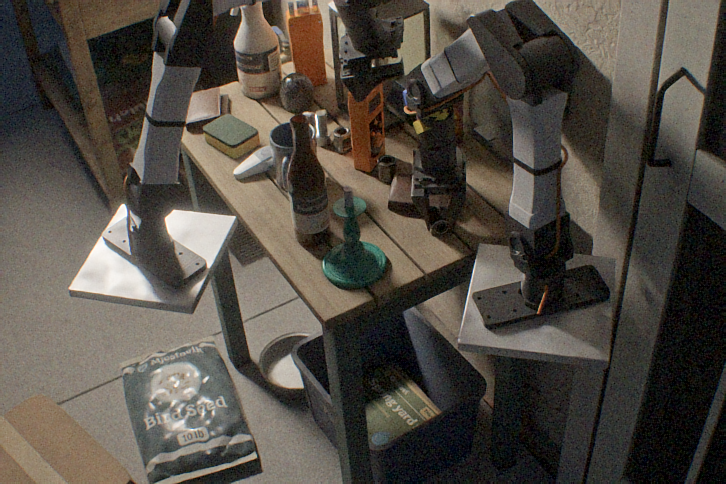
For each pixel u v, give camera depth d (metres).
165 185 1.398
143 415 2.103
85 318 2.463
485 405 2.183
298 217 1.479
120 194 2.475
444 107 1.398
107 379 2.297
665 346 1.582
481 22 1.142
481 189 1.606
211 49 1.289
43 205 2.844
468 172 1.643
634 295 1.457
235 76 2.925
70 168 2.983
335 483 2.040
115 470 1.848
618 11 1.272
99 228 2.744
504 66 1.140
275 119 1.809
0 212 2.831
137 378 2.194
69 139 3.111
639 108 1.284
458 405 1.887
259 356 2.261
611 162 1.390
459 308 2.127
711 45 1.103
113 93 2.693
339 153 1.705
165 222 1.466
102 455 1.877
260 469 2.077
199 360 2.223
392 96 1.465
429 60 1.318
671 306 1.401
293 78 1.780
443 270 1.473
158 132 1.350
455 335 2.204
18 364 2.345
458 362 1.988
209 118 1.774
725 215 1.200
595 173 1.475
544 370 1.880
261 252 2.620
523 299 1.366
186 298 1.417
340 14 1.412
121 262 1.486
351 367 1.530
